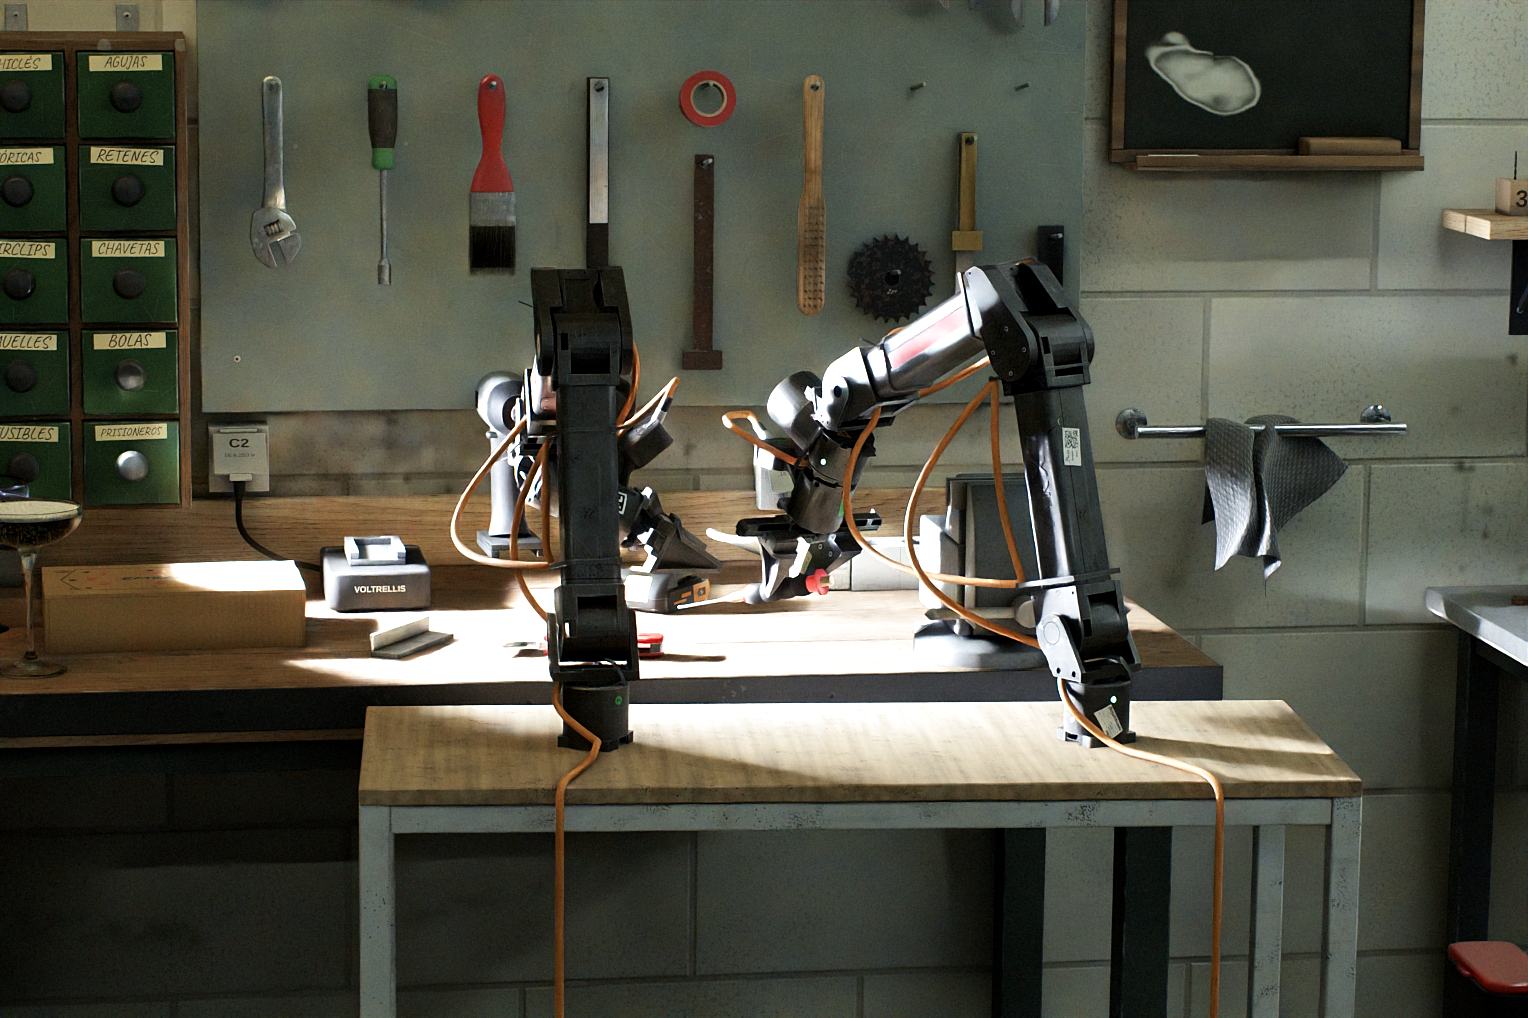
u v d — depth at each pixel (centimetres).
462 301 435.3
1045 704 378.6
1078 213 445.4
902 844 457.4
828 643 399.9
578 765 347.4
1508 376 460.4
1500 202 449.0
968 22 439.6
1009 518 381.6
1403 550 461.8
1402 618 463.1
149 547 434.9
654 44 434.1
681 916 454.3
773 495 442.8
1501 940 472.1
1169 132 447.1
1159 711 376.0
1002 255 444.7
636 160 435.9
